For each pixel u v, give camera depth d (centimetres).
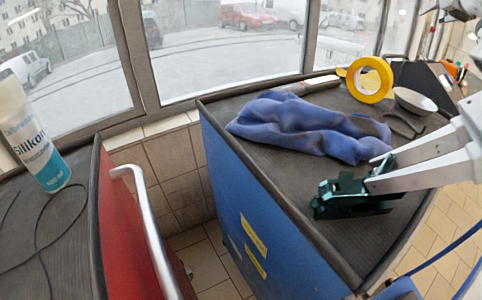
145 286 28.0
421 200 22.7
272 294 46.8
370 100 44.9
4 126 15.9
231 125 35.9
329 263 18.1
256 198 32.0
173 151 82.2
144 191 33.3
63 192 25.7
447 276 73.8
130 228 36.3
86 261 17.7
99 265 17.0
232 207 49.5
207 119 40.4
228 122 39.6
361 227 21.0
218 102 46.7
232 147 32.7
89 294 14.8
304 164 30.0
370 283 14.4
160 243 26.1
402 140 34.2
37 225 20.3
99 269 16.6
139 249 35.6
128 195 46.1
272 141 31.4
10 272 13.6
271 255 35.5
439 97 61.7
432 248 92.2
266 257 38.9
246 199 36.9
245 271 71.3
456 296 13.7
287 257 28.7
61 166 26.2
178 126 76.7
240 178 35.8
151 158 78.3
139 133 73.9
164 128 75.8
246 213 40.2
